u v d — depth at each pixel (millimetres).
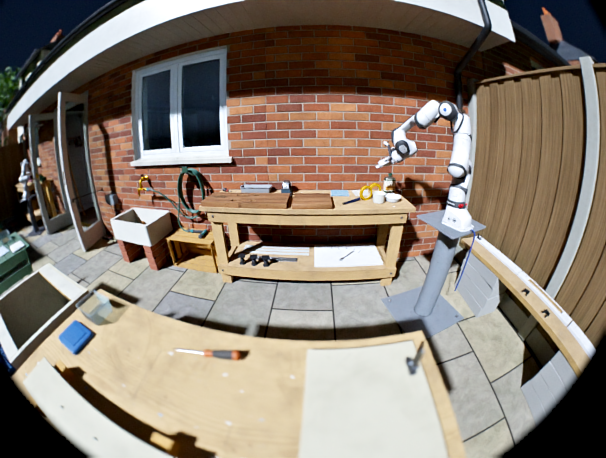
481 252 1175
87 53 1210
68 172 1626
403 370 341
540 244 735
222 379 357
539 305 490
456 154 959
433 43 1487
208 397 295
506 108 1085
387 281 1608
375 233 1953
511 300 875
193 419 221
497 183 1284
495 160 1296
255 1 1150
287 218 1497
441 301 1278
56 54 1211
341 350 443
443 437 114
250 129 1826
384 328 1171
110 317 455
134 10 1106
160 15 1122
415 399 247
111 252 1932
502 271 901
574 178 477
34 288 412
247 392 328
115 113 1894
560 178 599
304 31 1589
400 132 1312
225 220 1543
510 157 1106
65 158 1566
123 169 2039
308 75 1683
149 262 1763
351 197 1678
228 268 1649
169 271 1798
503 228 1169
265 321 1317
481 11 860
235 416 255
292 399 315
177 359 389
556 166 638
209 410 258
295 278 1614
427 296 1158
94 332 363
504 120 1141
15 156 1938
